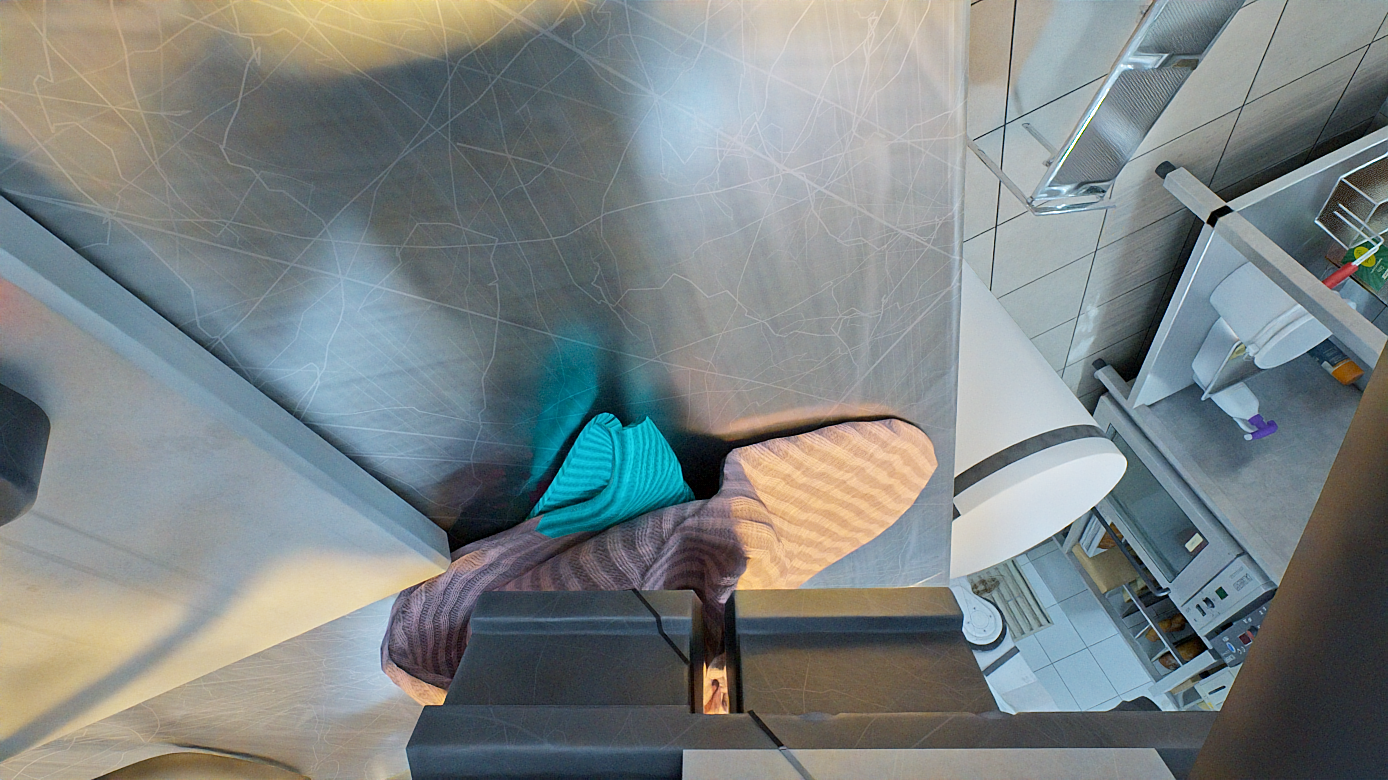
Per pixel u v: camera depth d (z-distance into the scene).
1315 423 2.243
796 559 0.214
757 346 0.140
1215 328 2.045
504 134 0.089
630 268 0.113
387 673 0.146
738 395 0.151
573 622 0.083
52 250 0.076
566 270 0.109
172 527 0.107
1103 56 1.412
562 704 0.074
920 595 0.085
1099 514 2.827
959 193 0.127
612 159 0.097
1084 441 0.987
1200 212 1.671
